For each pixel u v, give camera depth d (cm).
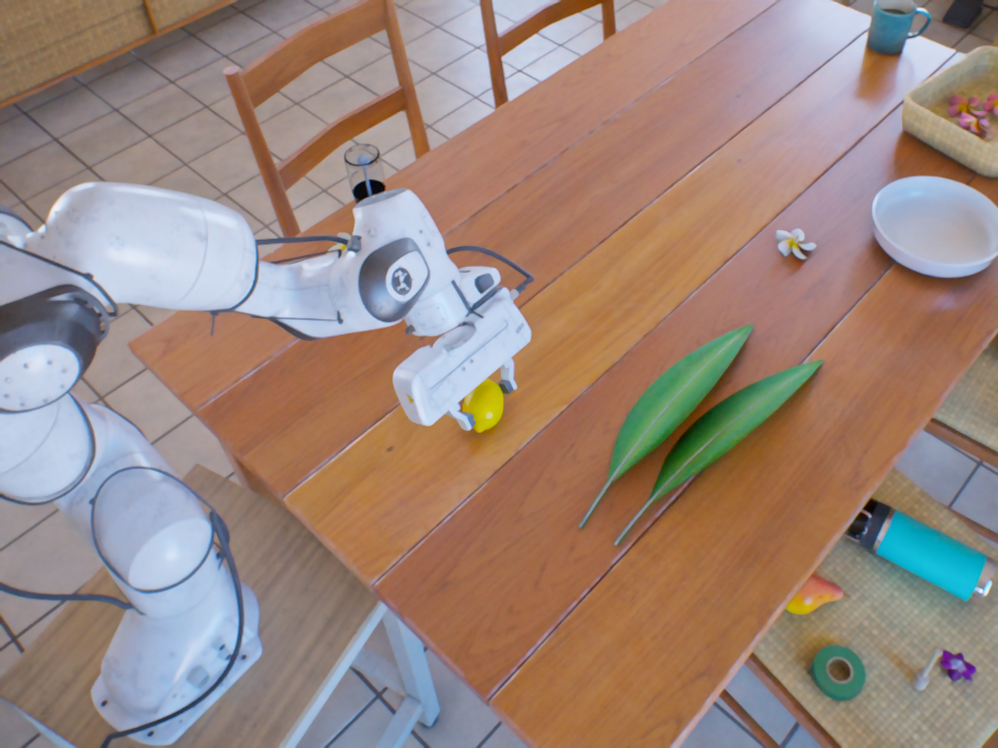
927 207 158.5
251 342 140.1
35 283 78.1
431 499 121.8
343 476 124.2
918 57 191.3
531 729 102.3
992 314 143.4
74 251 80.8
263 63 167.1
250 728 120.9
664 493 120.3
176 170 284.6
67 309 77.9
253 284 98.0
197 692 123.0
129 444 105.5
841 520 119.5
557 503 121.3
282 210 180.3
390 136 295.5
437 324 118.0
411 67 321.6
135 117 302.7
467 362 123.1
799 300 145.5
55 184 280.4
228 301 92.9
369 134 296.2
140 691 117.5
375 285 107.0
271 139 294.6
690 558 116.0
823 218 158.3
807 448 127.0
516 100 181.6
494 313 125.6
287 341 140.2
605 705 104.0
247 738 120.0
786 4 205.5
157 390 227.6
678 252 152.8
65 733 120.5
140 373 231.4
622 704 104.1
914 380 134.8
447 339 123.8
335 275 108.7
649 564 115.5
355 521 119.7
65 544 199.7
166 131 297.6
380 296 107.3
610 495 122.1
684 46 194.3
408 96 197.1
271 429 129.4
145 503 99.6
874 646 138.5
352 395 133.3
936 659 137.2
